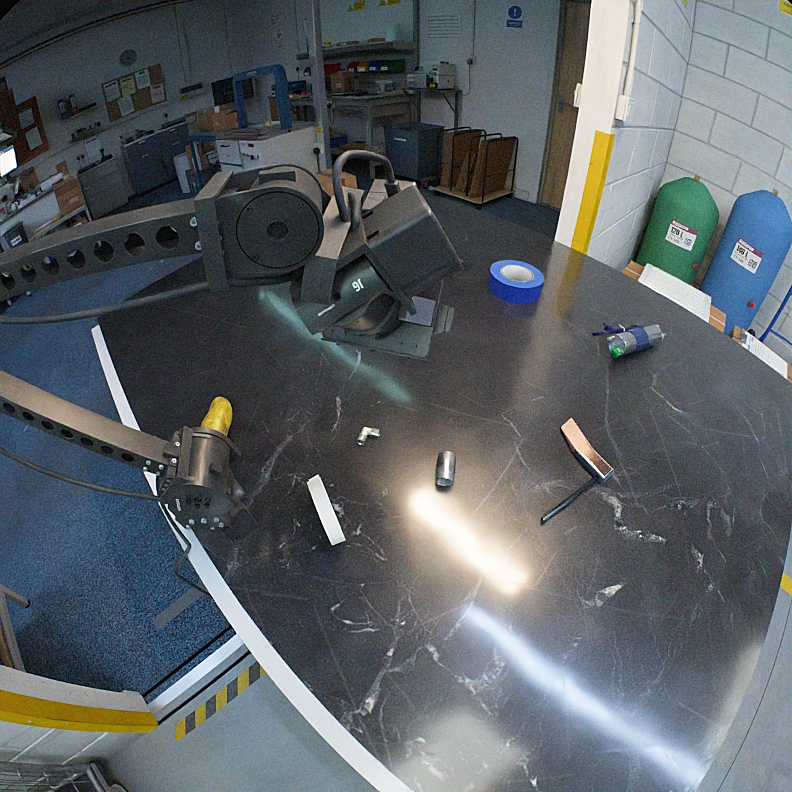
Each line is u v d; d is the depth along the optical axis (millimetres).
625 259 1947
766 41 706
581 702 383
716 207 1474
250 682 945
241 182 236
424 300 344
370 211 272
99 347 864
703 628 418
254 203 202
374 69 3048
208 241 209
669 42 876
